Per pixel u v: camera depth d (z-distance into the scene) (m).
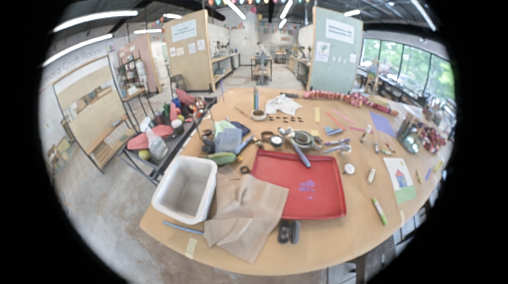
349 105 0.816
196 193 0.329
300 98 0.941
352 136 0.512
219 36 5.049
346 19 1.777
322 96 0.954
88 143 0.708
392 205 0.127
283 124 0.656
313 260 0.116
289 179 0.371
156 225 0.198
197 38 2.723
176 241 0.173
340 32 2.015
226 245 0.189
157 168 0.437
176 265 0.316
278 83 4.073
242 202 0.293
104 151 1.073
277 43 9.679
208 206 0.271
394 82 2.601
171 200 0.261
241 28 6.067
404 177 0.178
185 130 0.768
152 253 0.330
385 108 0.661
